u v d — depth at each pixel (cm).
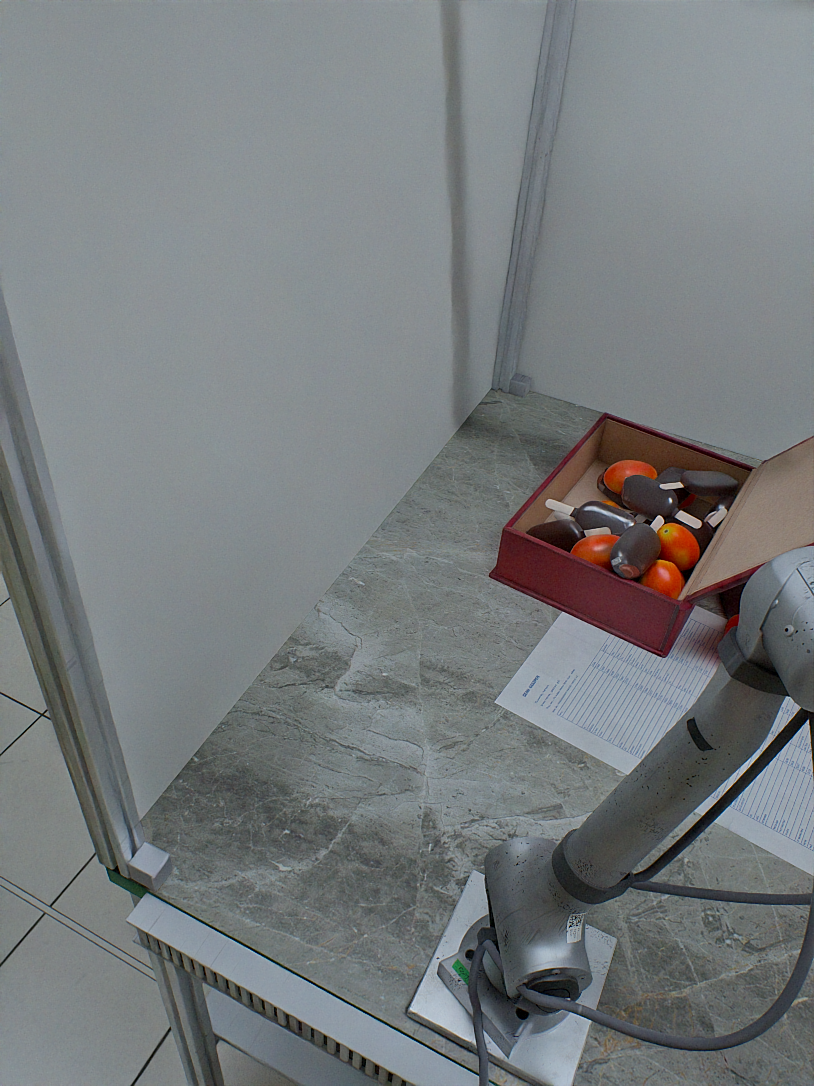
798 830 90.8
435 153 97.4
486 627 109.5
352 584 113.7
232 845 86.0
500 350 145.8
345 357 94.2
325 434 96.2
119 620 72.1
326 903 82.2
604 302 136.1
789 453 117.2
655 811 57.5
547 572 110.3
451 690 101.8
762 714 52.7
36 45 46.7
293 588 102.5
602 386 144.7
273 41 64.8
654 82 115.5
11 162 47.7
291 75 68.2
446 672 103.8
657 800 57.1
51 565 58.4
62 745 71.0
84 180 52.8
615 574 105.1
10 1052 134.4
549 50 116.5
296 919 80.9
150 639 77.5
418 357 114.1
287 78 67.9
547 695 102.0
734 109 113.2
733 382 134.4
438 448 135.2
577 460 126.2
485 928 71.3
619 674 105.0
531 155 125.0
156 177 58.4
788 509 101.1
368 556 117.9
